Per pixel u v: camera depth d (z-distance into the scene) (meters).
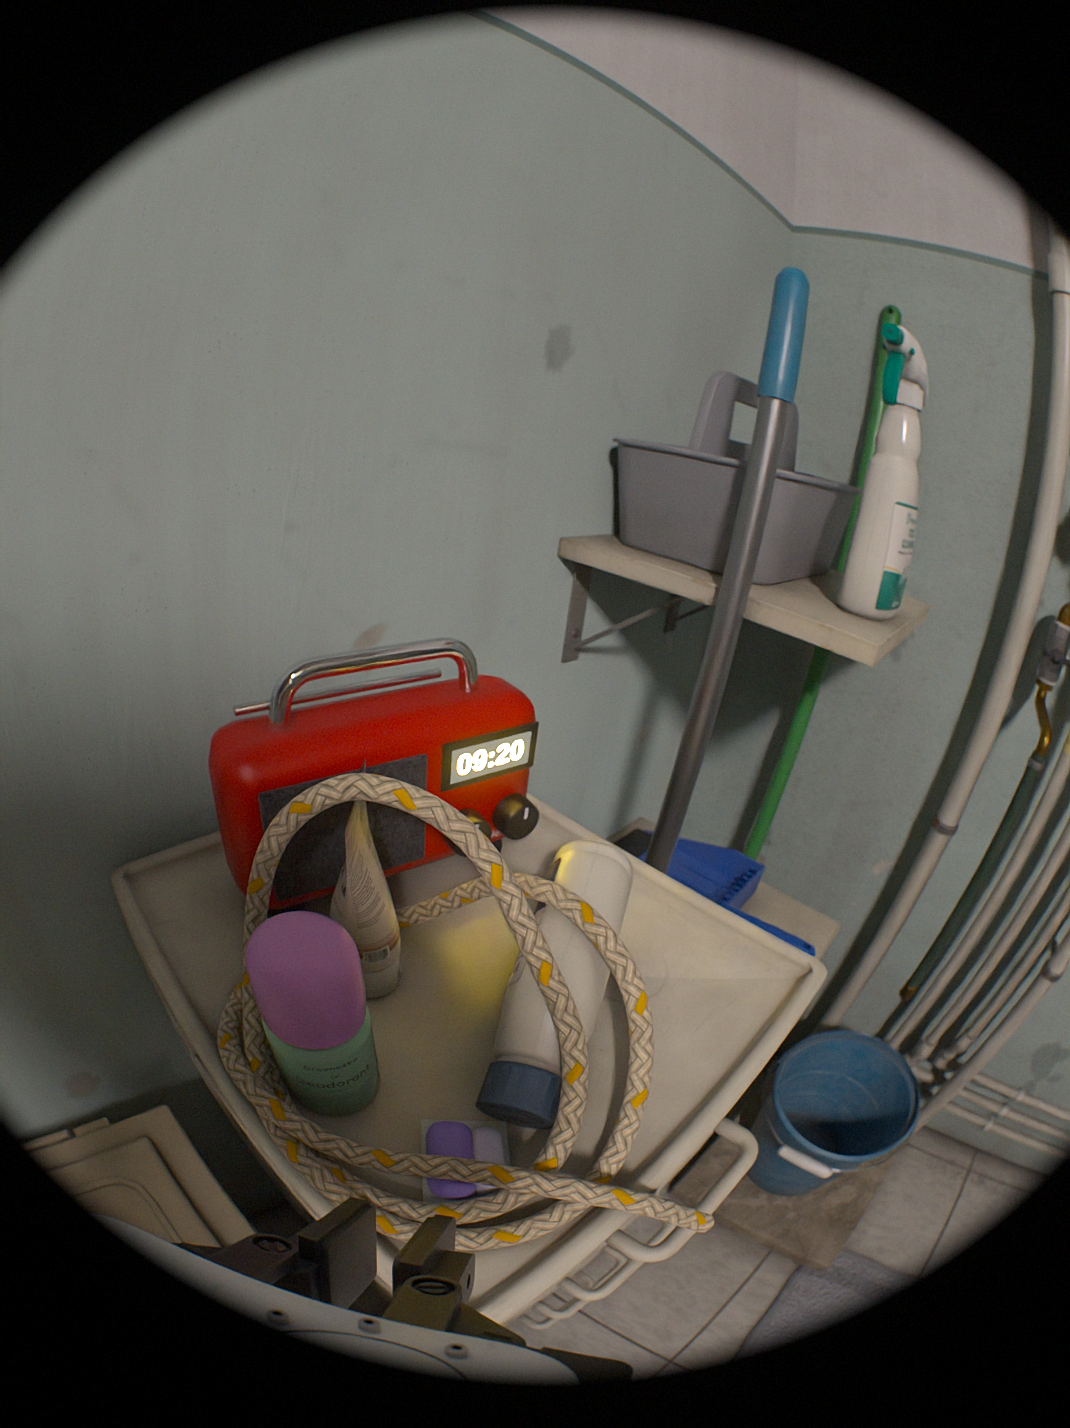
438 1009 0.301
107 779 0.330
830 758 0.874
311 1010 0.191
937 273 0.560
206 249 0.245
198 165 0.206
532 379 0.474
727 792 1.010
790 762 0.834
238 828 0.291
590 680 0.702
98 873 0.339
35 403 0.214
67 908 0.322
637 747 0.848
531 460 0.511
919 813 0.788
